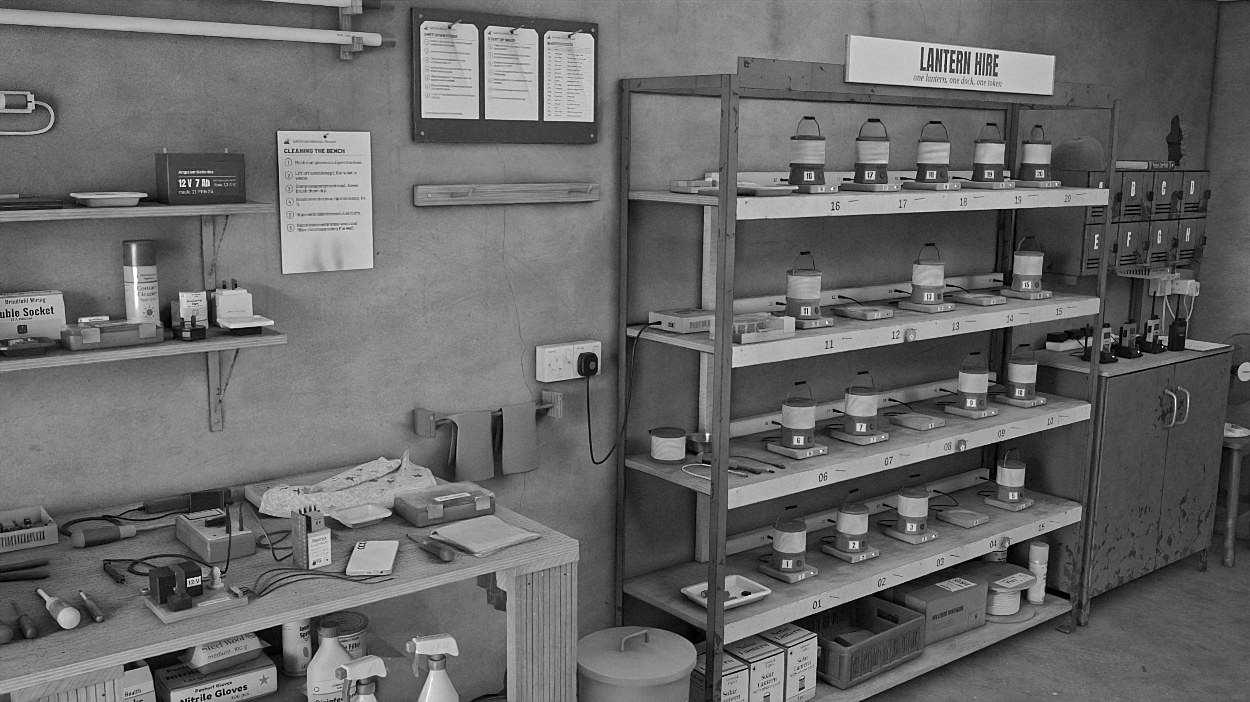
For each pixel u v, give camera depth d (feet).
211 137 7.754
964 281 12.936
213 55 7.682
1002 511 12.690
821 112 11.317
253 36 7.684
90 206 6.937
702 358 10.729
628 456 10.343
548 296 9.646
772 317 9.648
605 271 9.973
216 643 7.782
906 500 11.663
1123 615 13.684
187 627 5.818
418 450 9.093
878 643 11.216
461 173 8.971
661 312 10.046
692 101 10.299
